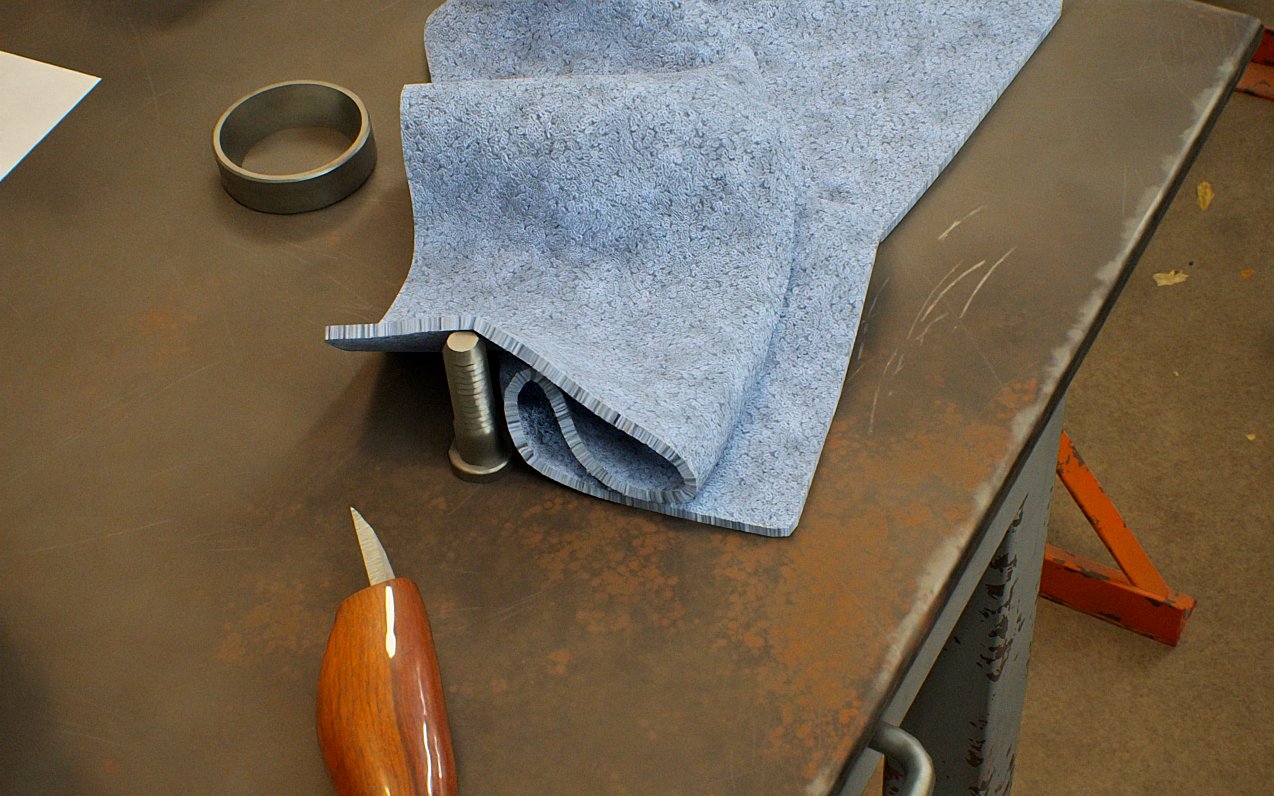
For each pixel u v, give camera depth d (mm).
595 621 514
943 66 651
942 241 601
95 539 543
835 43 660
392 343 535
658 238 578
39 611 527
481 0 656
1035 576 858
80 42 694
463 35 661
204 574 532
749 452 544
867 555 523
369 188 633
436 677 485
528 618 516
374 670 480
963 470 540
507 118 583
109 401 577
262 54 683
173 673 511
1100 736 1531
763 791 477
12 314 604
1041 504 816
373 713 472
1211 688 1554
